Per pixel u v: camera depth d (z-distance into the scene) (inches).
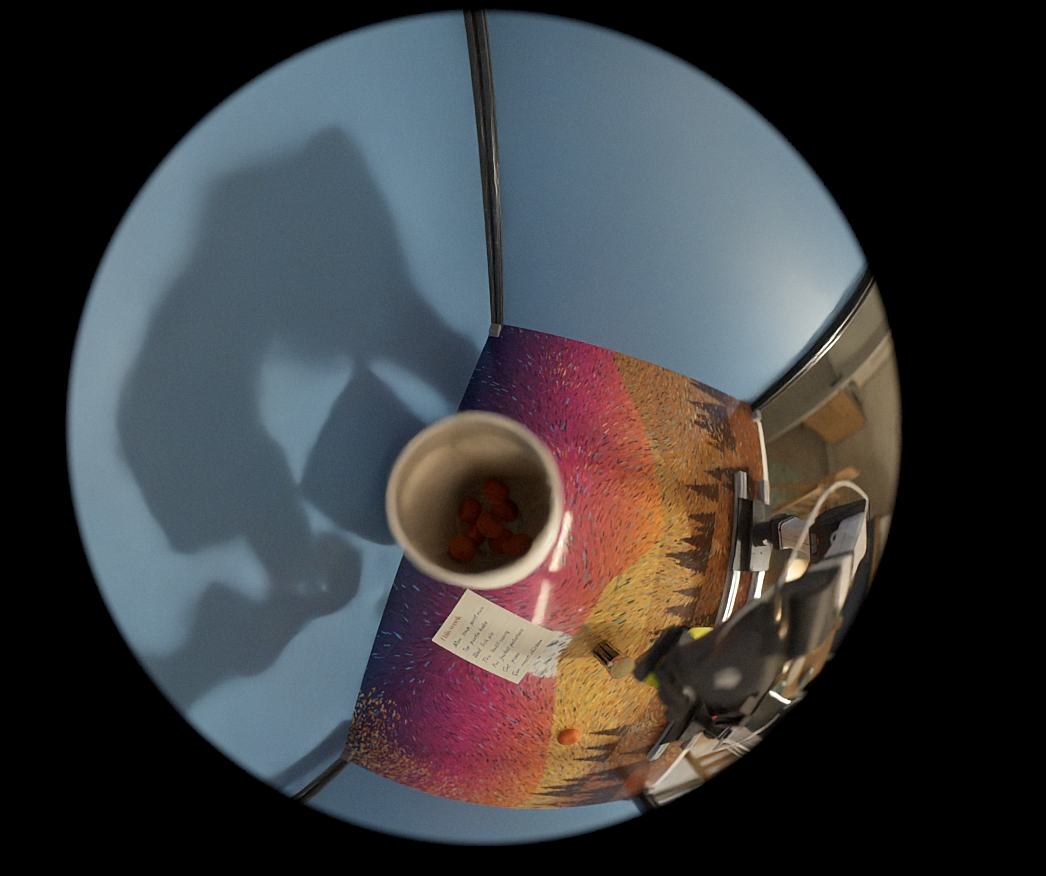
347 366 9.27
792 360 13.71
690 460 21.06
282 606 6.83
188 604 2.55
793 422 38.75
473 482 20.19
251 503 5.73
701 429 22.31
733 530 17.02
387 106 3.83
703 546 17.27
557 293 23.22
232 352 4.33
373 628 15.84
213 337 3.61
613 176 10.89
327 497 9.68
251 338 4.80
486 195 14.88
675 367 25.01
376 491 13.82
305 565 8.46
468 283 18.66
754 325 14.57
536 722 11.86
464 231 14.80
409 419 15.90
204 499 3.95
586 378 25.75
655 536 18.56
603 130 7.69
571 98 5.98
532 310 26.35
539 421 24.04
